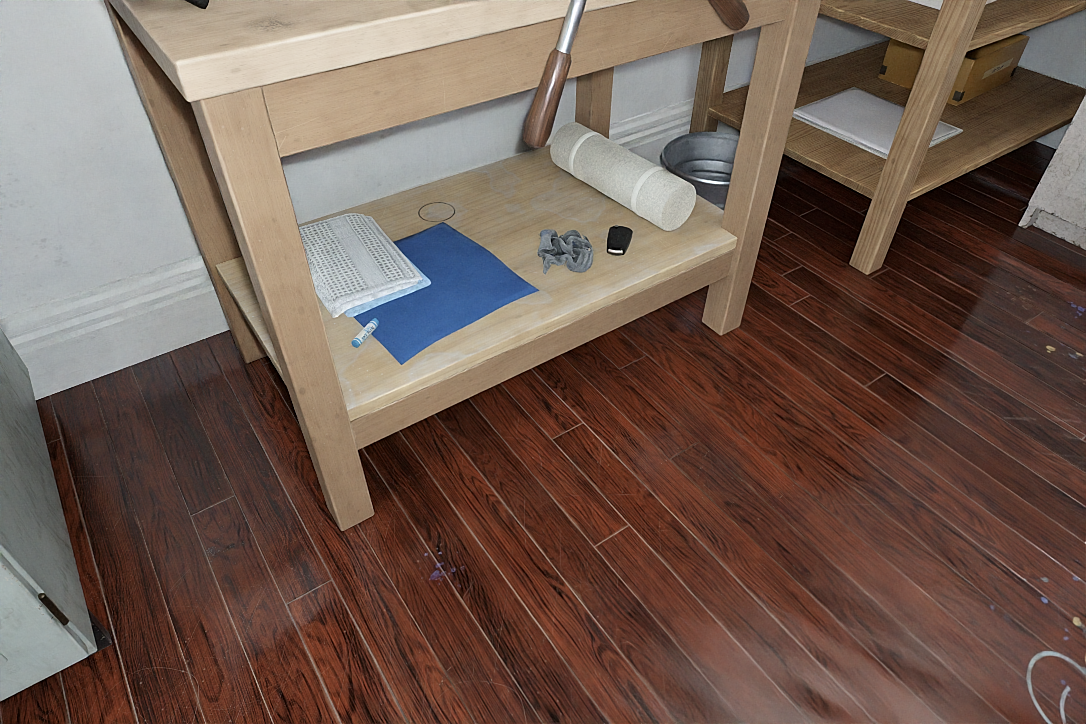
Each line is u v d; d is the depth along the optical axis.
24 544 0.783
